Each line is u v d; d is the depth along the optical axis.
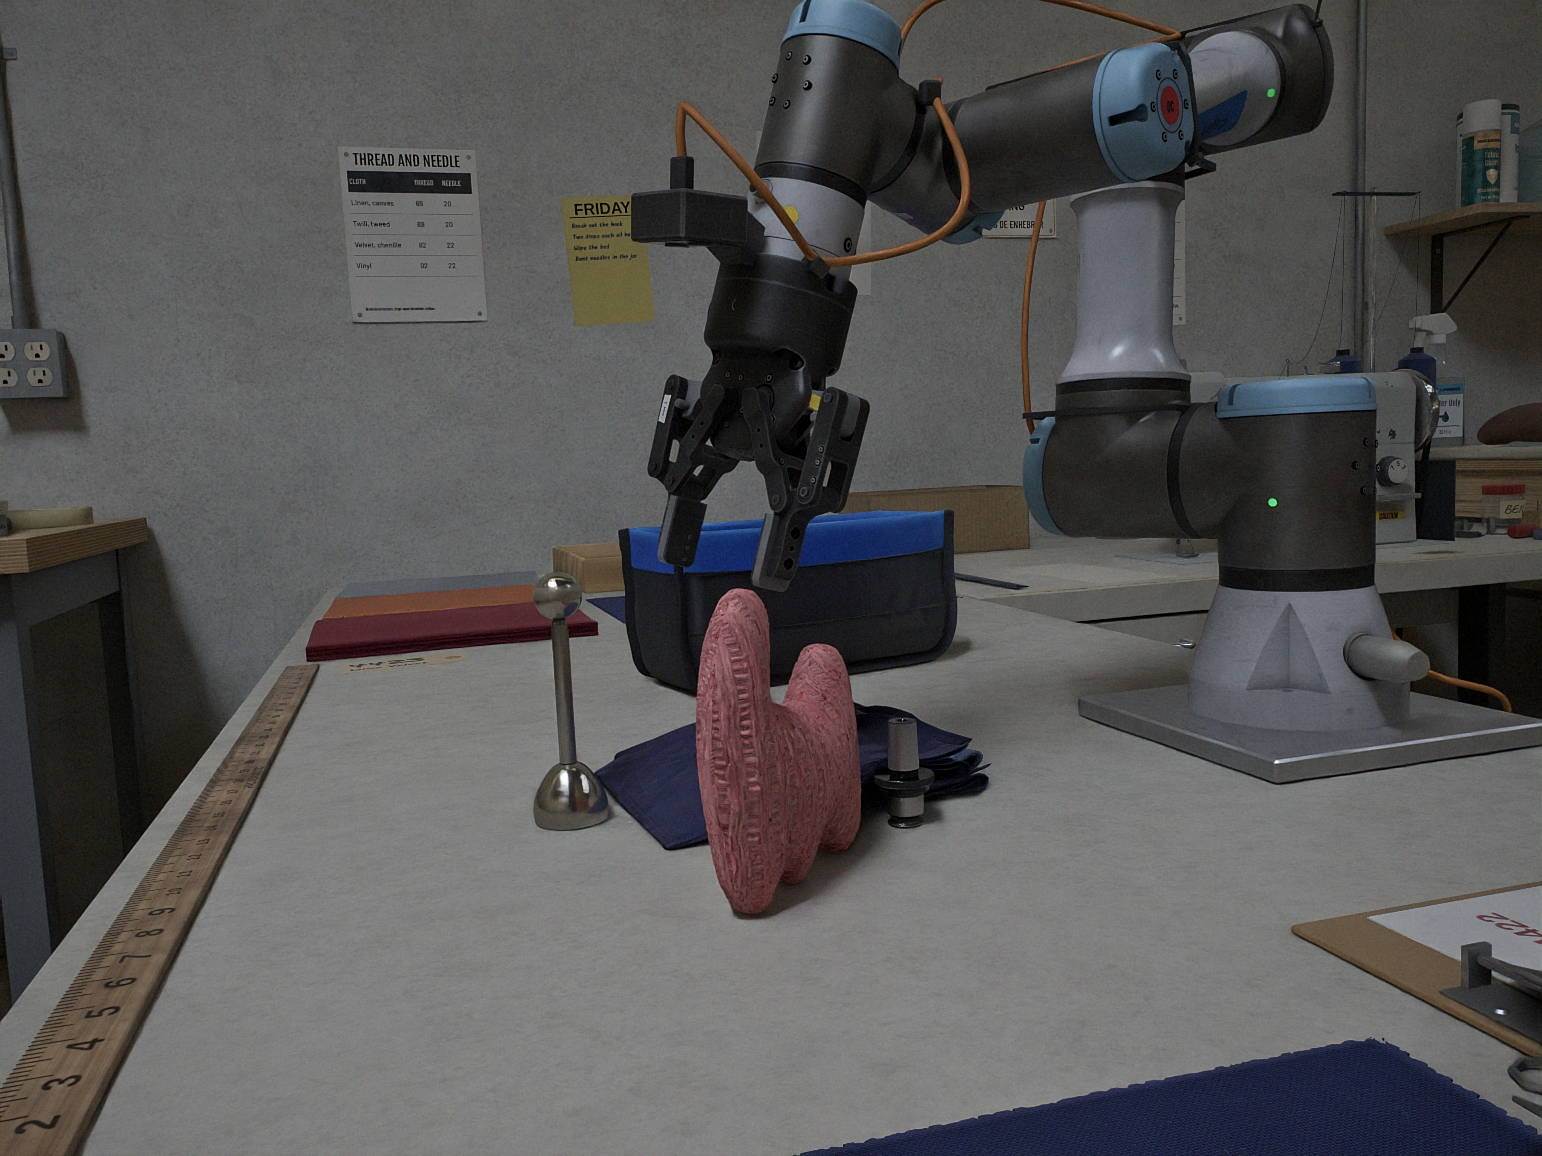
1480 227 2.458
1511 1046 0.374
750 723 0.478
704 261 2.143
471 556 2.077
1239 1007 0.405
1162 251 0.808
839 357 0.636
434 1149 0.343
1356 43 2.470
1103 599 1.541
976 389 2.307
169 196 1.904
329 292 1.979
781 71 0.631
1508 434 2.483
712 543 0.953
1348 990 0.414
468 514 2.069
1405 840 0.560
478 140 2.022
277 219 1.949
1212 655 0.755
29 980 1.414
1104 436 0.804
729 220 0.586
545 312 2.076
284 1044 0.411
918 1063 0.378
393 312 2.006
